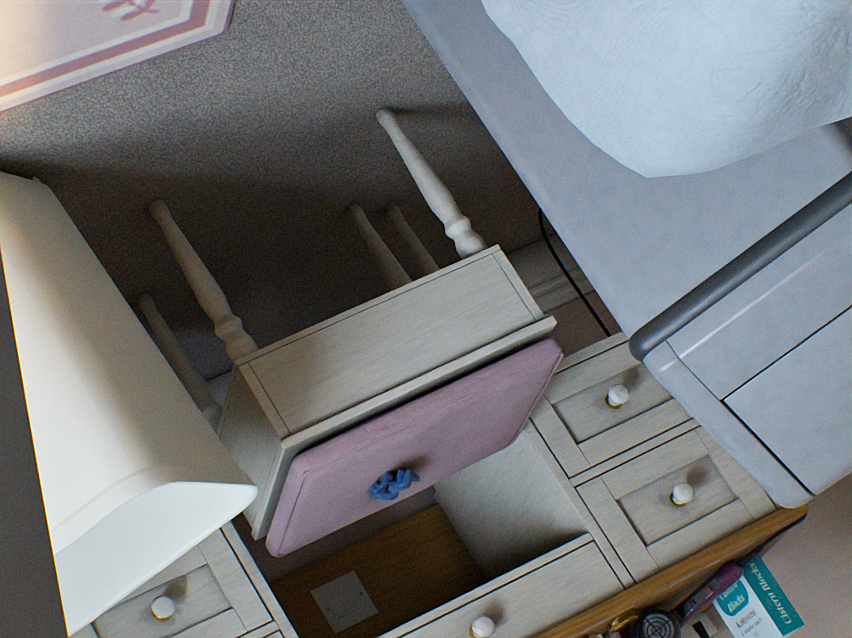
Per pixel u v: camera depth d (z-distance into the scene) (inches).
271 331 140.12
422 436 111.11
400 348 111.29
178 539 101.57
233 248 124.71
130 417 92.88
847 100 83.11
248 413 110.76
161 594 115.72
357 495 113.21
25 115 97.92
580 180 96.66
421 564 138.26
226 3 98.54
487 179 137.07
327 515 114.34
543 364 112.78
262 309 135.79
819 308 92.79
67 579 103.80
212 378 142.67
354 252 135.73
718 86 75.95
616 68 78.86
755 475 97.29
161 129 106.59
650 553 123.44
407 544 138.72
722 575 126.00
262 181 118.68
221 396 141.47
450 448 117.09
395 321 111.97
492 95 98.91
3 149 99.57
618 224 95.69
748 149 81.34
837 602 145.18
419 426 109.81
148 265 120.27
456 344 112.00
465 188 136.37
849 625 144.52
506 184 139.71
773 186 92.65
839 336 93.49
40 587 2.86
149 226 115.83
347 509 114.99
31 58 93.37
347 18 106.93
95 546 103.31
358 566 137.18
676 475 126.72
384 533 138.73
